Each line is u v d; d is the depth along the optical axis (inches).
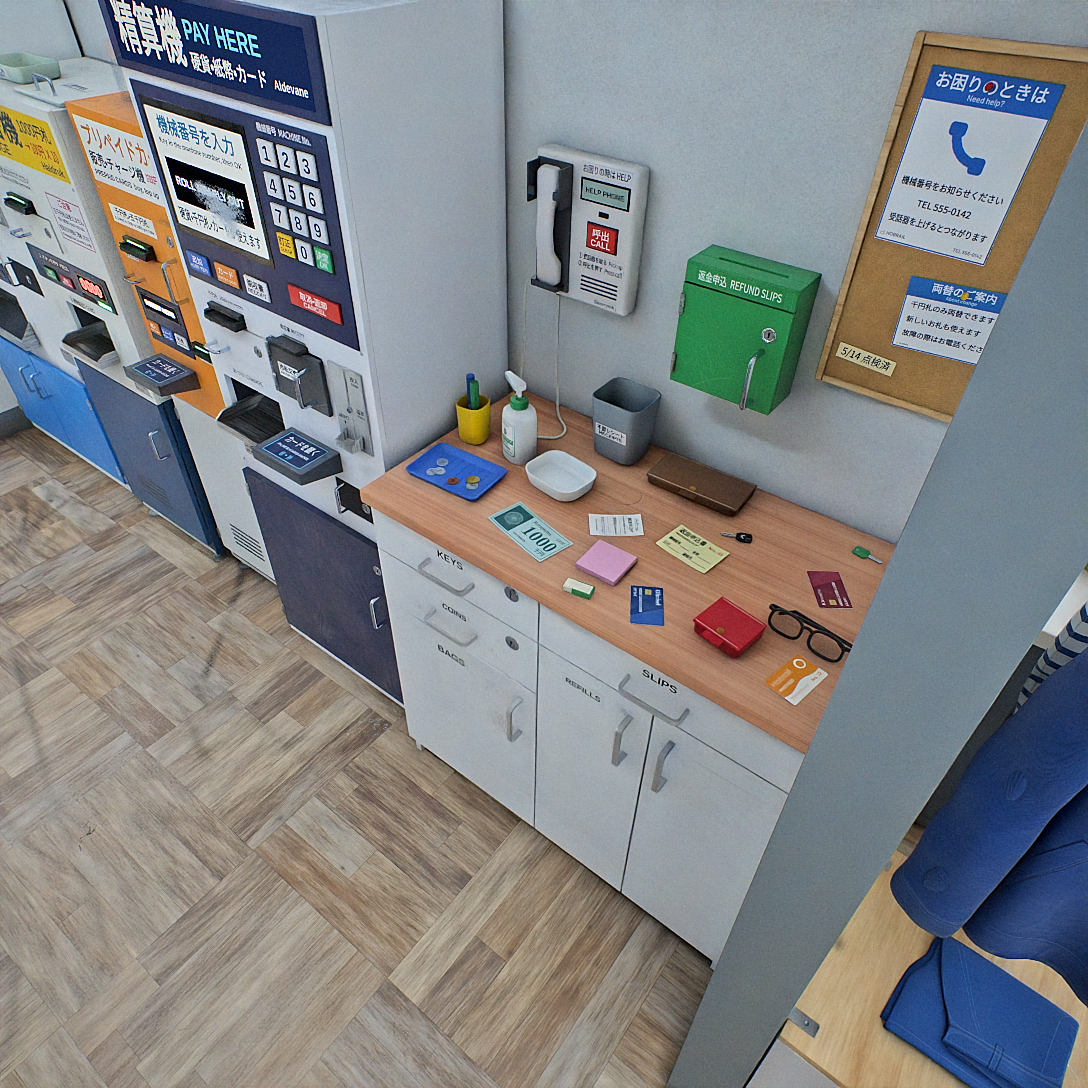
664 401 60.32
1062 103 36.61
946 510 21.32
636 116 49.83
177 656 91.08
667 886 62.25
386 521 59.24
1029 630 21.71
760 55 43.68
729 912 58.33
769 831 49.80
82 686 87.76
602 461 60.73
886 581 23.69
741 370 50.83
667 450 61.97
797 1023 48.29
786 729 42.57
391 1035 62.81
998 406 19.11
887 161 42.06
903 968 50.83
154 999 64.60
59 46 81.67
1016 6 36.30
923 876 37.59
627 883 66.43
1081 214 16.22
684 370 53.56
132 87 54.52
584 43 49.47
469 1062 61.53
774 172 46.42
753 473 58.73
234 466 84.80
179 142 54.40
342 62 43.58
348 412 59.05
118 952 67.23
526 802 70.53
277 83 45.32
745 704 43.72
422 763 80.97
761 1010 43.53
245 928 68.71
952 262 42.67
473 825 75.99
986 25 37.25
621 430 58.14
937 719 25.29
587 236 54.45
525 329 62.34
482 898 70.82
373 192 48.88
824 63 42.00
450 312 59.26
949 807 35.84
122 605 96.96
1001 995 48.96
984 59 37.48
